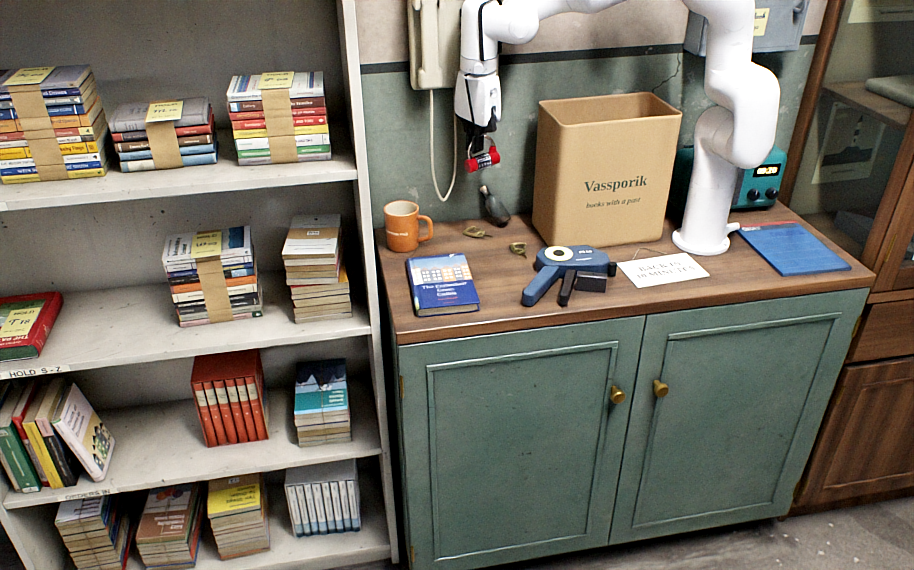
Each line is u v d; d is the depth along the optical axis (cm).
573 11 141.6
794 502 200.9
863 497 208.7
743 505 187.9
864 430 187.0
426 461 156.9
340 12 127.1
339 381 176.2
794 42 158.3
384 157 163.4
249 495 182.7
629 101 162.0
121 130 127.8
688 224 159.9
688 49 160.2
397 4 146.0
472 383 147.1
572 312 141.9
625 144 149.9
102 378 179.4
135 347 147.0
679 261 156.9
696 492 181.1
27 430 152.2
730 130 142.1
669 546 199.4
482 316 140.8
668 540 201.0
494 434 156.3
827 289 151.5
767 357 159.4
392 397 173.2
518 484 166.7
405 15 147.5
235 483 186.1
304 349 186.3
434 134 162.7
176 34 139.9
